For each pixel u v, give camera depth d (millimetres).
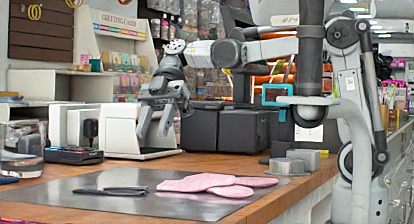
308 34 762
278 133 1508
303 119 794
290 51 1148
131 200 970
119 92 5881
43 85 4707
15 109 4741
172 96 1129
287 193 1104
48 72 4691
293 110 798
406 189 4790
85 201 947
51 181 1130
